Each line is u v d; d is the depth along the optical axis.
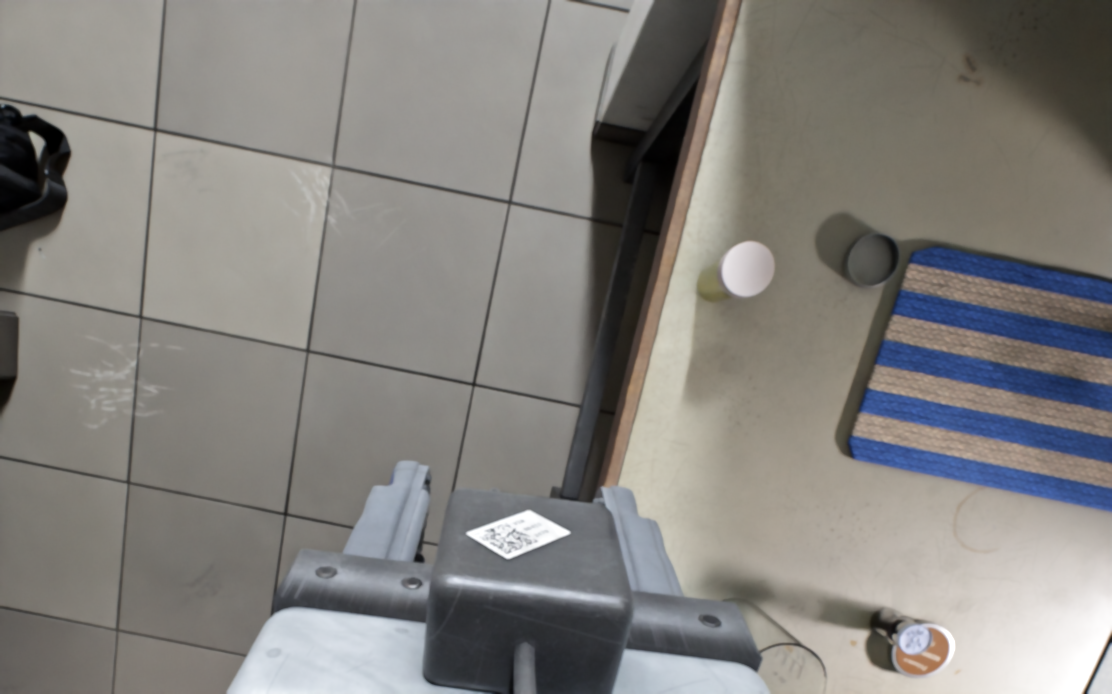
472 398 1.380
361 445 1.411
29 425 1.429
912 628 0.601
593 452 1.395
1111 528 0.622
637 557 0.178
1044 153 0.552
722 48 0.543
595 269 1.310
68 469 1.449
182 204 1.312
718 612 0.142
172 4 1.231
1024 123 0.547
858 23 0.535
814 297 0.585
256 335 1.366
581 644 0.106
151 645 1.541
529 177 1.276
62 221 1.329
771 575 0.646
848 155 0.558
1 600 1.528
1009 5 0.528
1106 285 0.569
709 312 0.591
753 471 0.623
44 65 1.263
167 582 1.502
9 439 1.438
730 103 0.552
